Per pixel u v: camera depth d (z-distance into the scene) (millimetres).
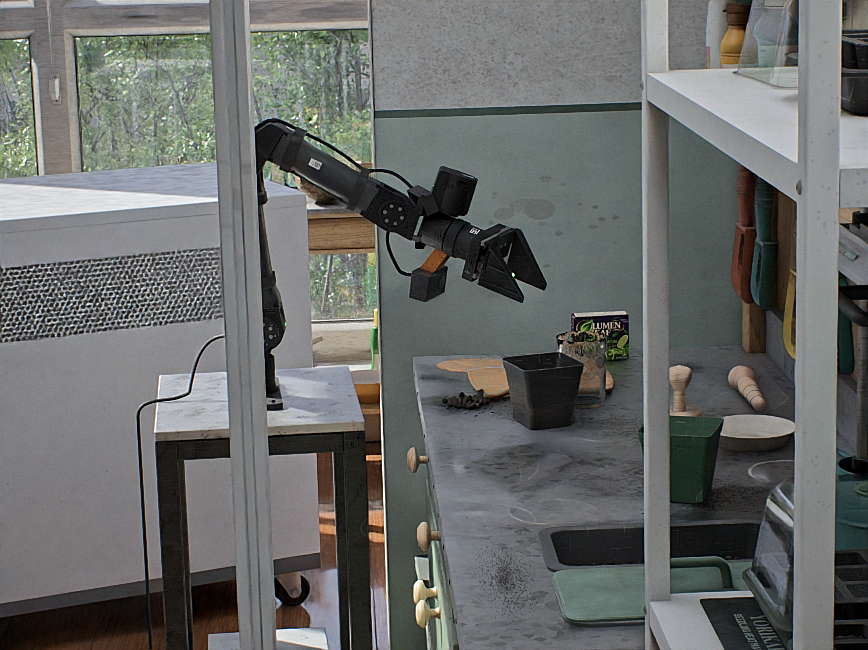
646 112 1915
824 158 1263
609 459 2726
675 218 3689
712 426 2572
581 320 3261
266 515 1186
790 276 2857
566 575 2250
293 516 4622
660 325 1956
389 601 3802
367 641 3325
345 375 3554
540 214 3675
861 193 1271
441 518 2494
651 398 1970
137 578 4497
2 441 4322
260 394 1172
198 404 3381
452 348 3716
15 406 4320
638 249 3697
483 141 3644
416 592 3008
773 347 3241
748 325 3297
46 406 4347
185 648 3295
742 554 2437
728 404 2992
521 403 2885
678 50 3630
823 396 1293
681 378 2873
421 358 3330
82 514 4421
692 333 3733
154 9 6081
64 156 6153
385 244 3672
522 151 3651
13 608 4395
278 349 4538
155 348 4422
